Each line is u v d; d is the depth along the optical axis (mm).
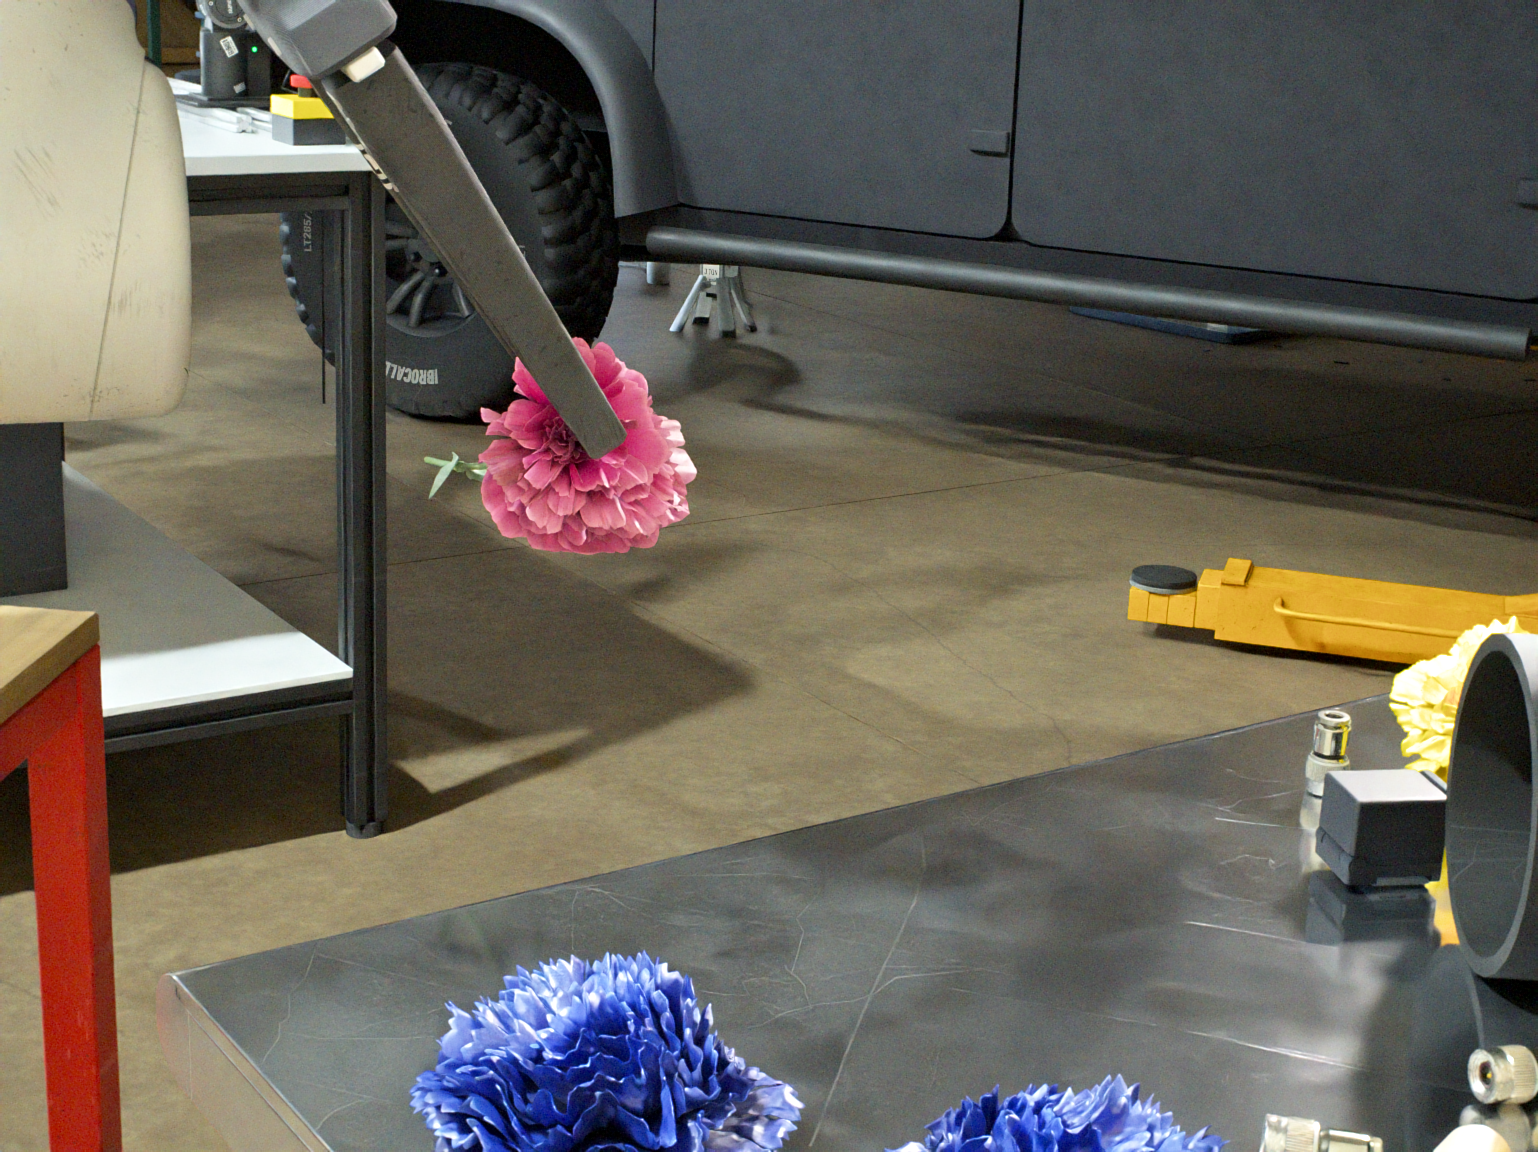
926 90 4613
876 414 5519
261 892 2789
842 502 4705
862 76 4667
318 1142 559
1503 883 705
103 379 965
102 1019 1171
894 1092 593
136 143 943
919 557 4338
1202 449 5316
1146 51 4389
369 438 2823
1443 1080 612
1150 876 733
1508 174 4150
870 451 5148
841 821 767
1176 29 4352
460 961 654
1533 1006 656
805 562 4272
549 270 4963
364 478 2823
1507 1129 588
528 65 5237
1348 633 3784
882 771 3268
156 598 3122
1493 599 3797
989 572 4262
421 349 5174
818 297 7083
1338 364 6408
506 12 5230
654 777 3208
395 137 637
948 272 4599
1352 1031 637
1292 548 4519
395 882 2834
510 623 3843
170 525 4320
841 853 740
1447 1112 595
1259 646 3904
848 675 3664
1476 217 4196
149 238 940
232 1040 604
